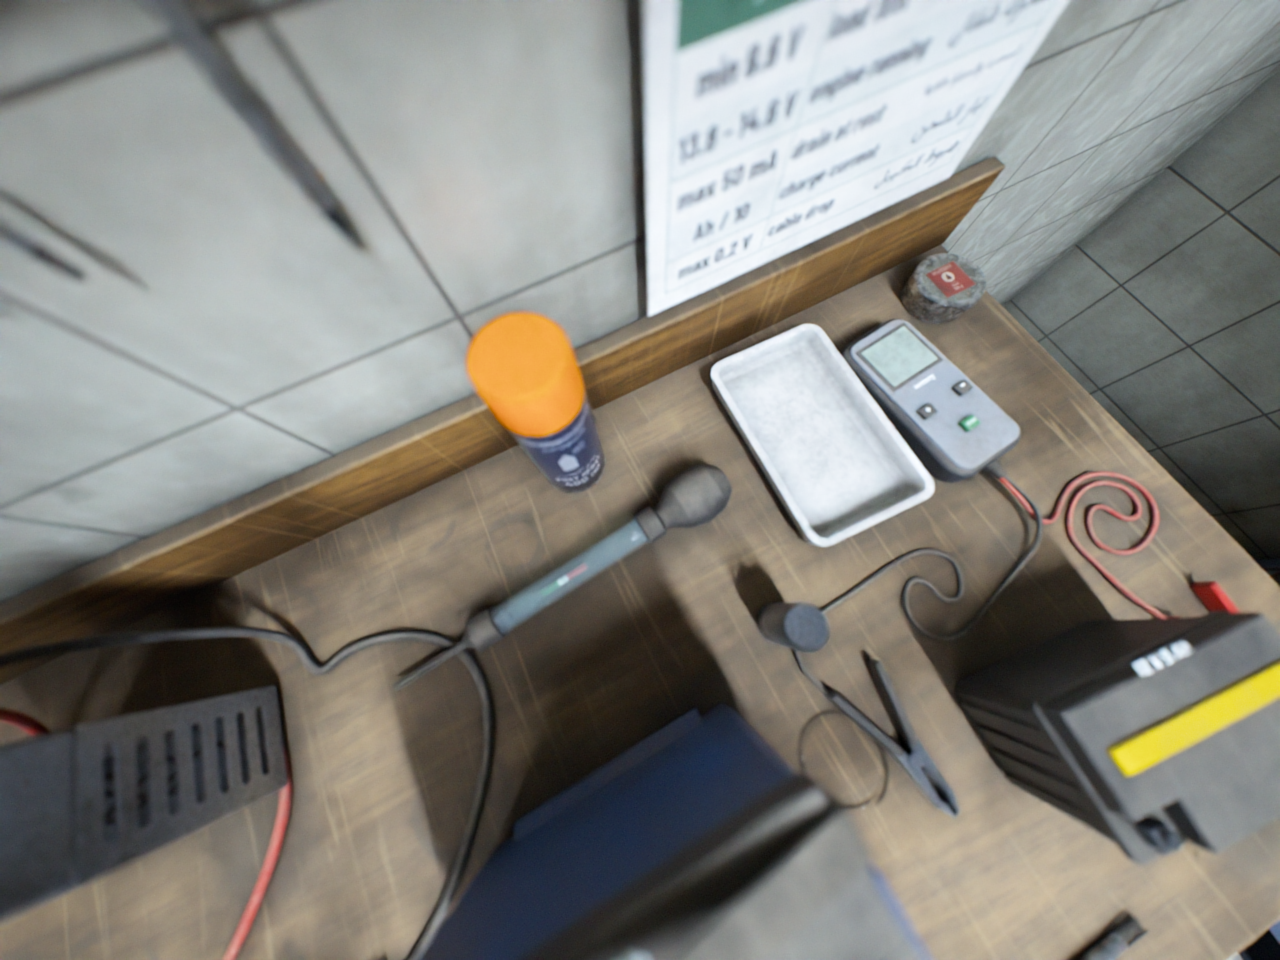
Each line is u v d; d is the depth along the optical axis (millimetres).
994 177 417
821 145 277
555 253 276
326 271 221
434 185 210
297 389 277
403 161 195
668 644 373
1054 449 414
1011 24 266
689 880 163
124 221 171
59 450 241
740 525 404
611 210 268
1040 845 321
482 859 331
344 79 164
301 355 257
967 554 387
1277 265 630
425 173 203
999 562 384
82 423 233
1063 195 587
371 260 227
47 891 209
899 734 343
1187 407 786
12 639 336
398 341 280
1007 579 376
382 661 379
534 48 182
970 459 382
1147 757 246
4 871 198
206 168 168
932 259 453
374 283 238
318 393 287
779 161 272
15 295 175
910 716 350
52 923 330
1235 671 260
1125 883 312
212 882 334
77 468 255
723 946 144
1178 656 263
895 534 395
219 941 323
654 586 389
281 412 287
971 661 360
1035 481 406
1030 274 857
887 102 273
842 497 405
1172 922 305
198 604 401
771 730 350
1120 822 252
